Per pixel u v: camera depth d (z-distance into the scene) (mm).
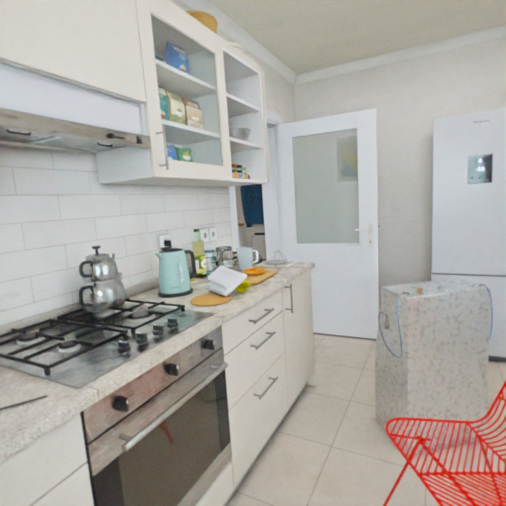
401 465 1654
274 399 1787
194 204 2113
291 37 2675
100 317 1347
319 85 3460
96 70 1131
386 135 3250
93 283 1318
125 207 1644
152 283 1796
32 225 1267
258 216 3867
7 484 670
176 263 1602
